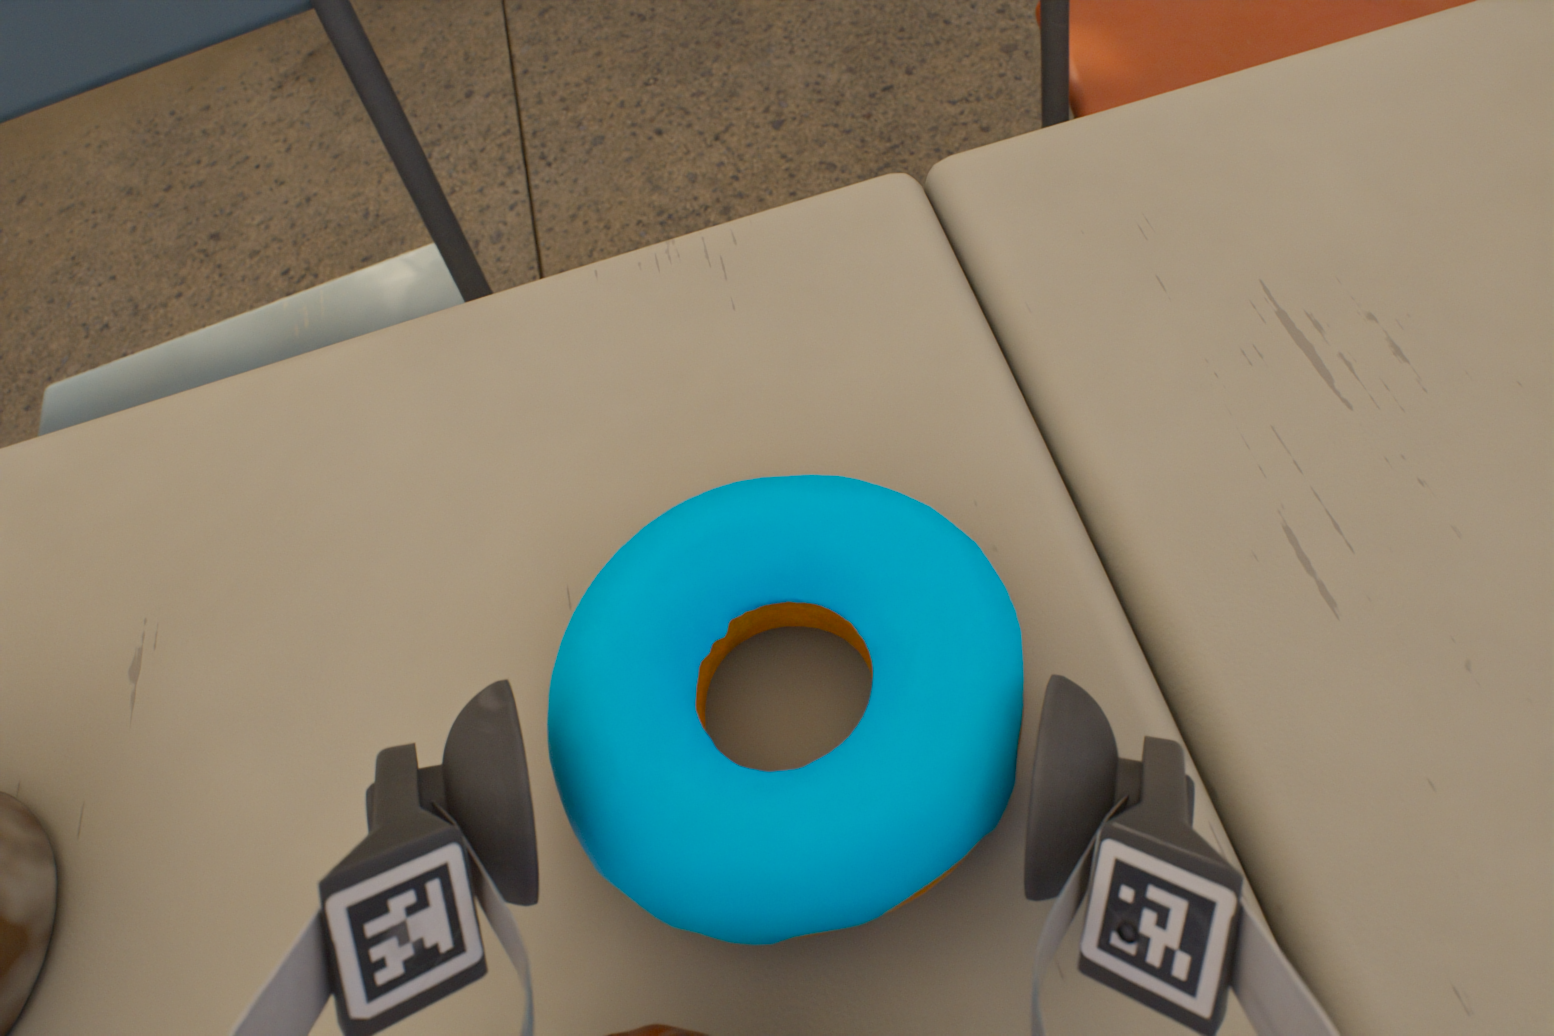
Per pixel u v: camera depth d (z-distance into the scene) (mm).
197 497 246
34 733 218
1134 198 241
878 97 1377
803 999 164
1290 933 160
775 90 1424
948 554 168
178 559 236
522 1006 171
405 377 254
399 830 118
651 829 149
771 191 1316
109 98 1752
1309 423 201
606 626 167
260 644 220
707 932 148
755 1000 165
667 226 1317
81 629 231
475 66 1593
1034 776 134
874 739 154
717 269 253
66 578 240
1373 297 214
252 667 217
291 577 228
